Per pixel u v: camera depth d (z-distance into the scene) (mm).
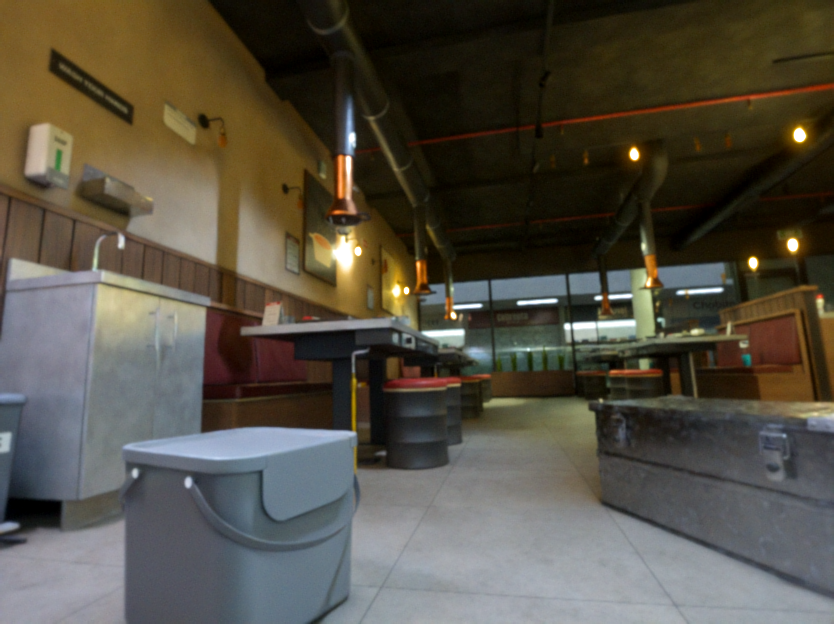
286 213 3716
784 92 3875
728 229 7950
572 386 7907
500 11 2993
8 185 1586
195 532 714
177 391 1782
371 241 6141
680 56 3472
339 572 868
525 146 4815
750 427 965
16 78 1631
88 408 1394
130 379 1560
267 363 3075
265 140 3444
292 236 3799
